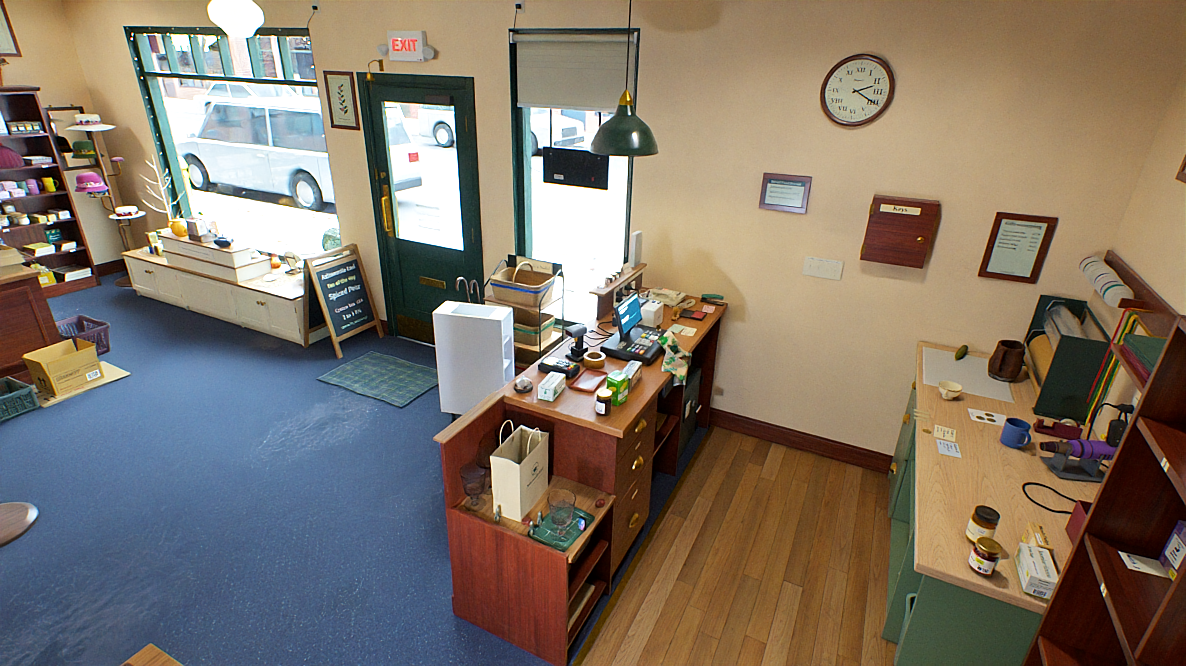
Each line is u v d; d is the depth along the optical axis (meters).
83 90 6.088
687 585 2.840
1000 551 1.741
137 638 2.540
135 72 5.675
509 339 3.884
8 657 2.460
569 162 3.985
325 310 4.766
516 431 2.494
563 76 3.757
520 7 3.684
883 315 3.345
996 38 2.718
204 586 2.787
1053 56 2.652
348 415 4.117
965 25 2.751
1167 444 1.265
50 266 6.124
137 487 3.406
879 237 3.139
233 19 2.955
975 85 2.809
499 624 2.531
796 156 3.266
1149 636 1.159
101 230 6.457
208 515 3.210
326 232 5.799
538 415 2.587
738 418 3.980
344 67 4.502
